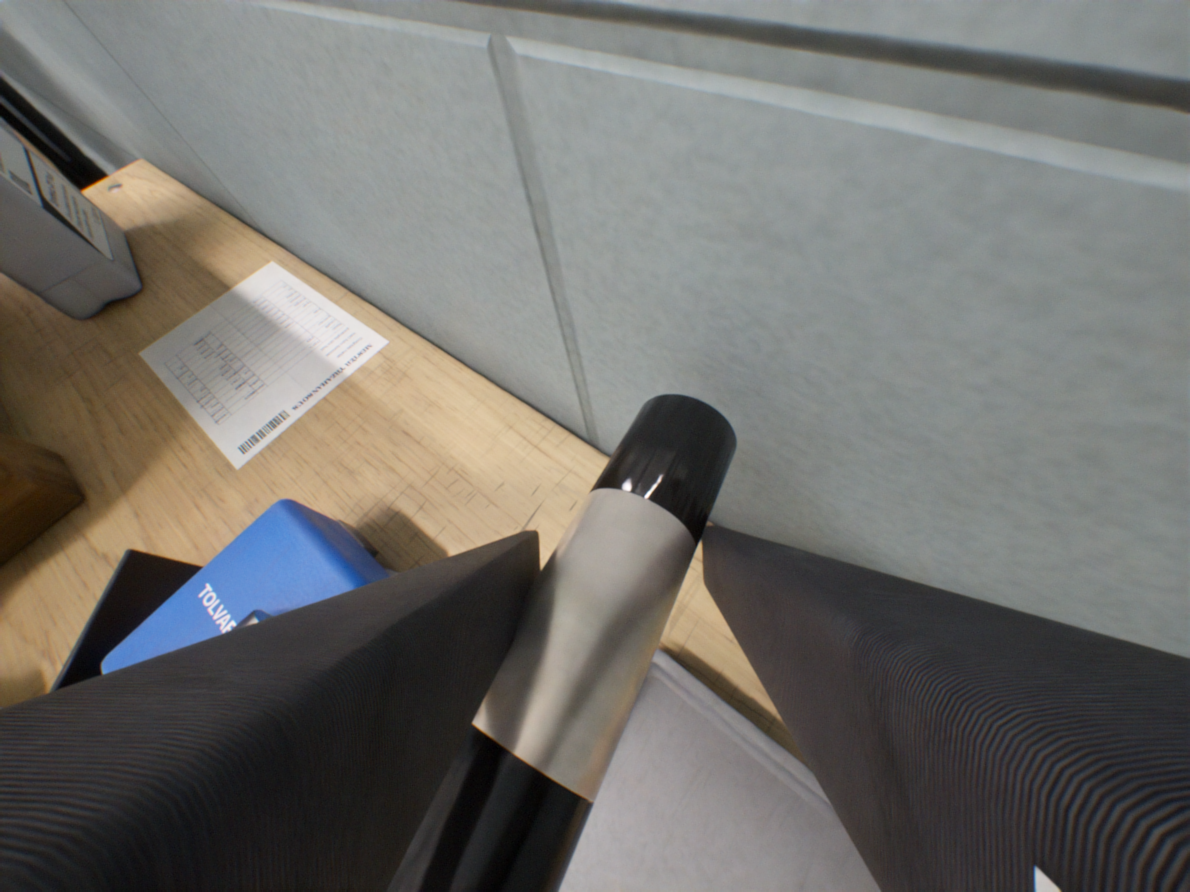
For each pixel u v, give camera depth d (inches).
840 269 3.10
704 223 3.53
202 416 11.33
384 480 9.69
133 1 7.42
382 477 9.73
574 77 3.28
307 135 7.05
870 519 5.14
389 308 12.14
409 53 4.19
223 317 13.31
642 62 2.89
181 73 8.60
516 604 2.96
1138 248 2.06
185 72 8.42
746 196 3.13
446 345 11.26
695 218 3.55
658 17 2.63
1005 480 3.53
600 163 3.74
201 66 7.69
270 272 14.18
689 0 2.46
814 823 5.92
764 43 2.40
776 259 3.36
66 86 19.25
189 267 14.96
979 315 2.74
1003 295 2.57
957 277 2.66
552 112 3.66
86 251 13.08
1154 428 2.58
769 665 2.11
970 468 3.67
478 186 5.13
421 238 7.26
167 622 6.40
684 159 3.22
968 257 2.54
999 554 4.21
